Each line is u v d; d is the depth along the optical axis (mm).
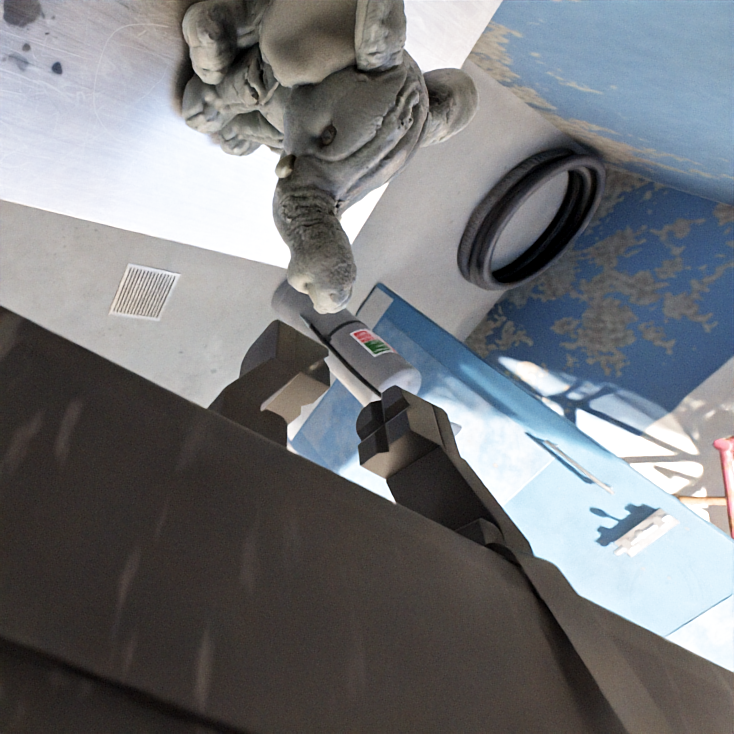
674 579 1269
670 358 2048
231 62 404
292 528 65
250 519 63
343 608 60
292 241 324
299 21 337
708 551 1229
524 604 75
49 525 51
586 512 1428
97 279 1556
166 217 530
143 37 416
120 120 449
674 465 2005
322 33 324
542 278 2464
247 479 67
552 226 2402
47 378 63
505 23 1191
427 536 76
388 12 290
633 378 2136
